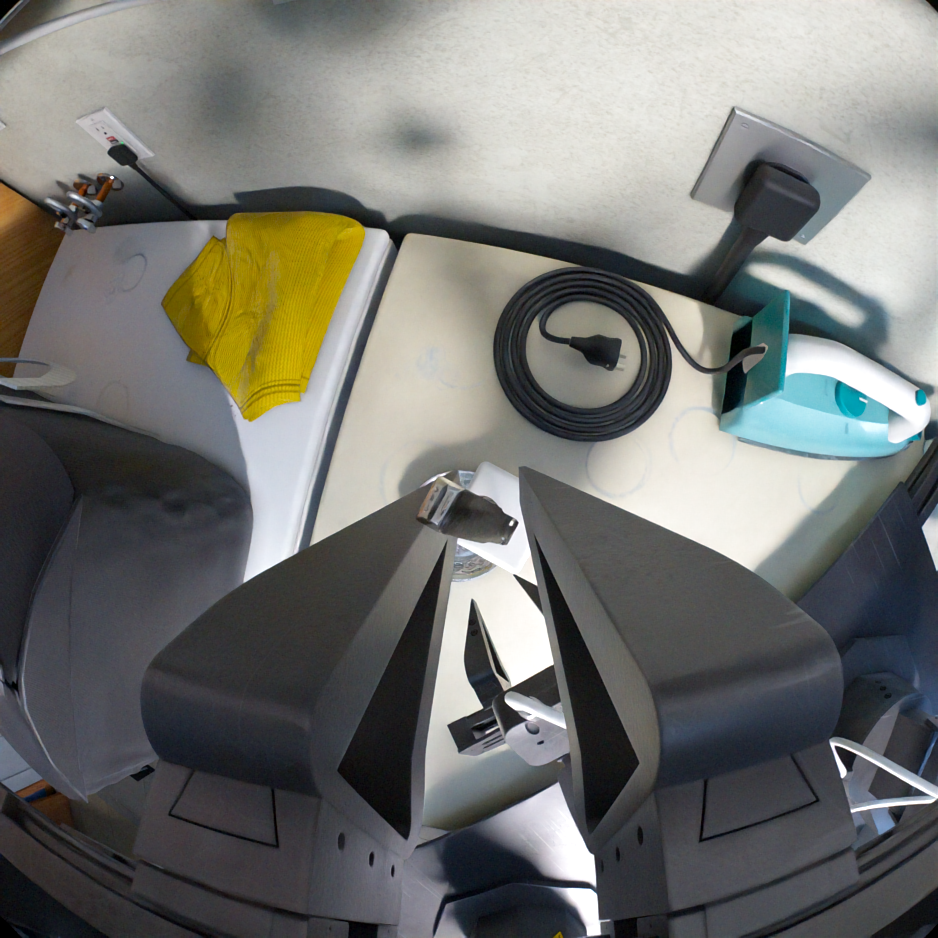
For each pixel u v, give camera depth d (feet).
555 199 1.343
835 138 0.633
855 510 1.315
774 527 1.348
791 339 0.999
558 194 1.311
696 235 1.273
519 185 1.318
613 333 1.447
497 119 1.027
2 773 3.223
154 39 0.665
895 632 1.116
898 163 0.570
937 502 1.147
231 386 1.486
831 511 1.327
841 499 1.325
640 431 1.416
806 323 1.477
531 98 0.915
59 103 0.821
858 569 1.159
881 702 0.910
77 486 0.723
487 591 1.423
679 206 1.166
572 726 0.220
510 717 0.690
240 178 1.515
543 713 0.548
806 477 1.347
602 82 0.794
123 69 0.759
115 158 1.210
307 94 1.002
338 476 1.494
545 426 1.424
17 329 1.834
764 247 1.175
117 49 0.656
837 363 0.922
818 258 1.088
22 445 0.722
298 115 1.105
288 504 1.503
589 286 1.454
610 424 1.409
